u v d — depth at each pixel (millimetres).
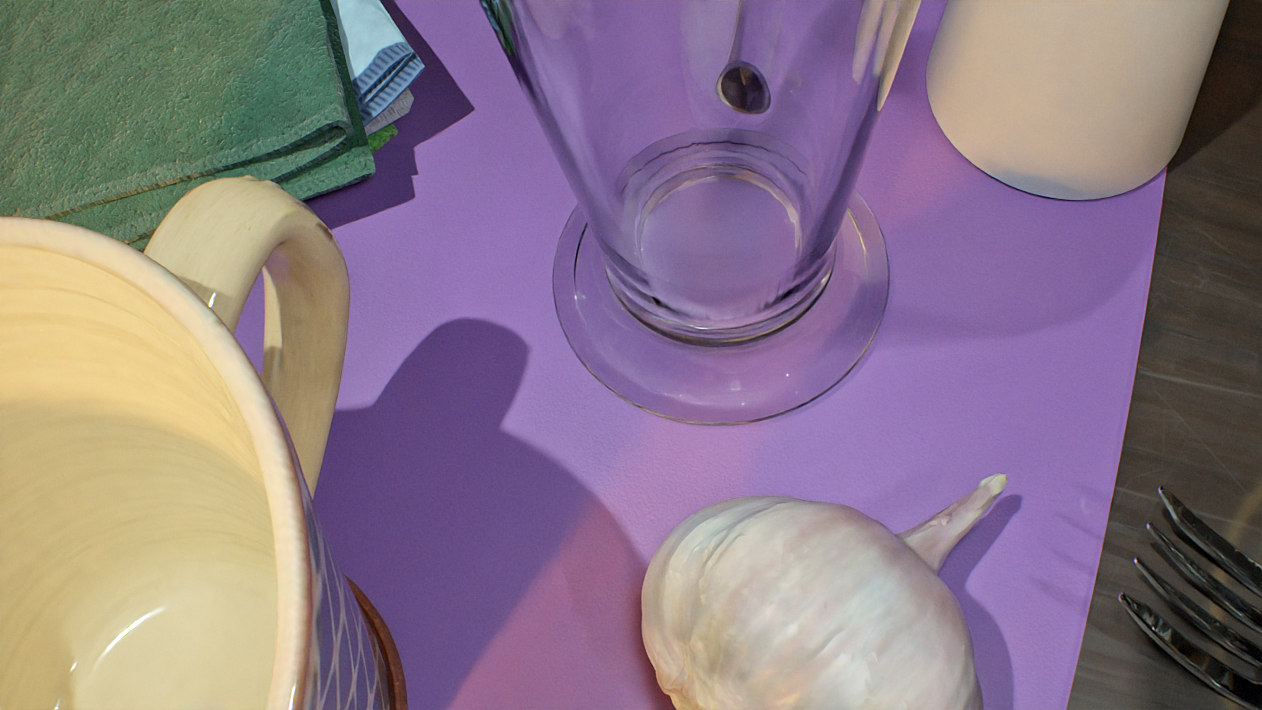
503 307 236
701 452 218
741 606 151
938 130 246
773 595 149
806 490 212
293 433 194
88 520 189
